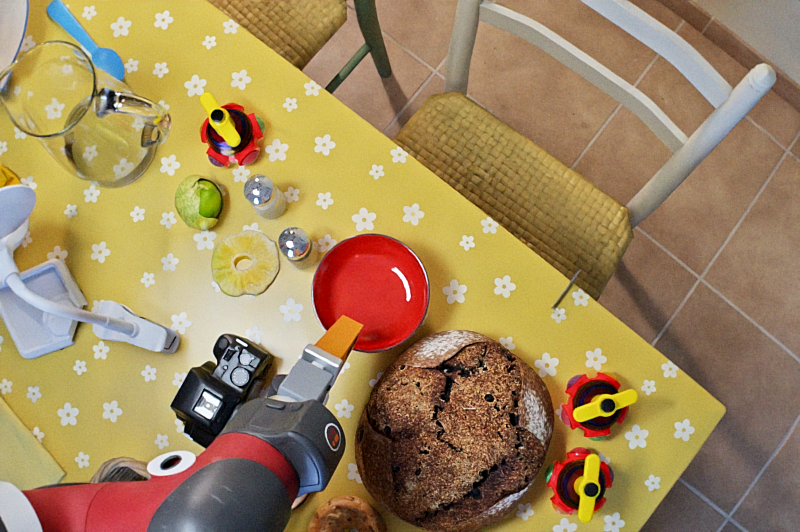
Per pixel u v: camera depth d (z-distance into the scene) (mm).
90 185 1078
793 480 1723
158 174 1076
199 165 1076
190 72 1093
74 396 1042
